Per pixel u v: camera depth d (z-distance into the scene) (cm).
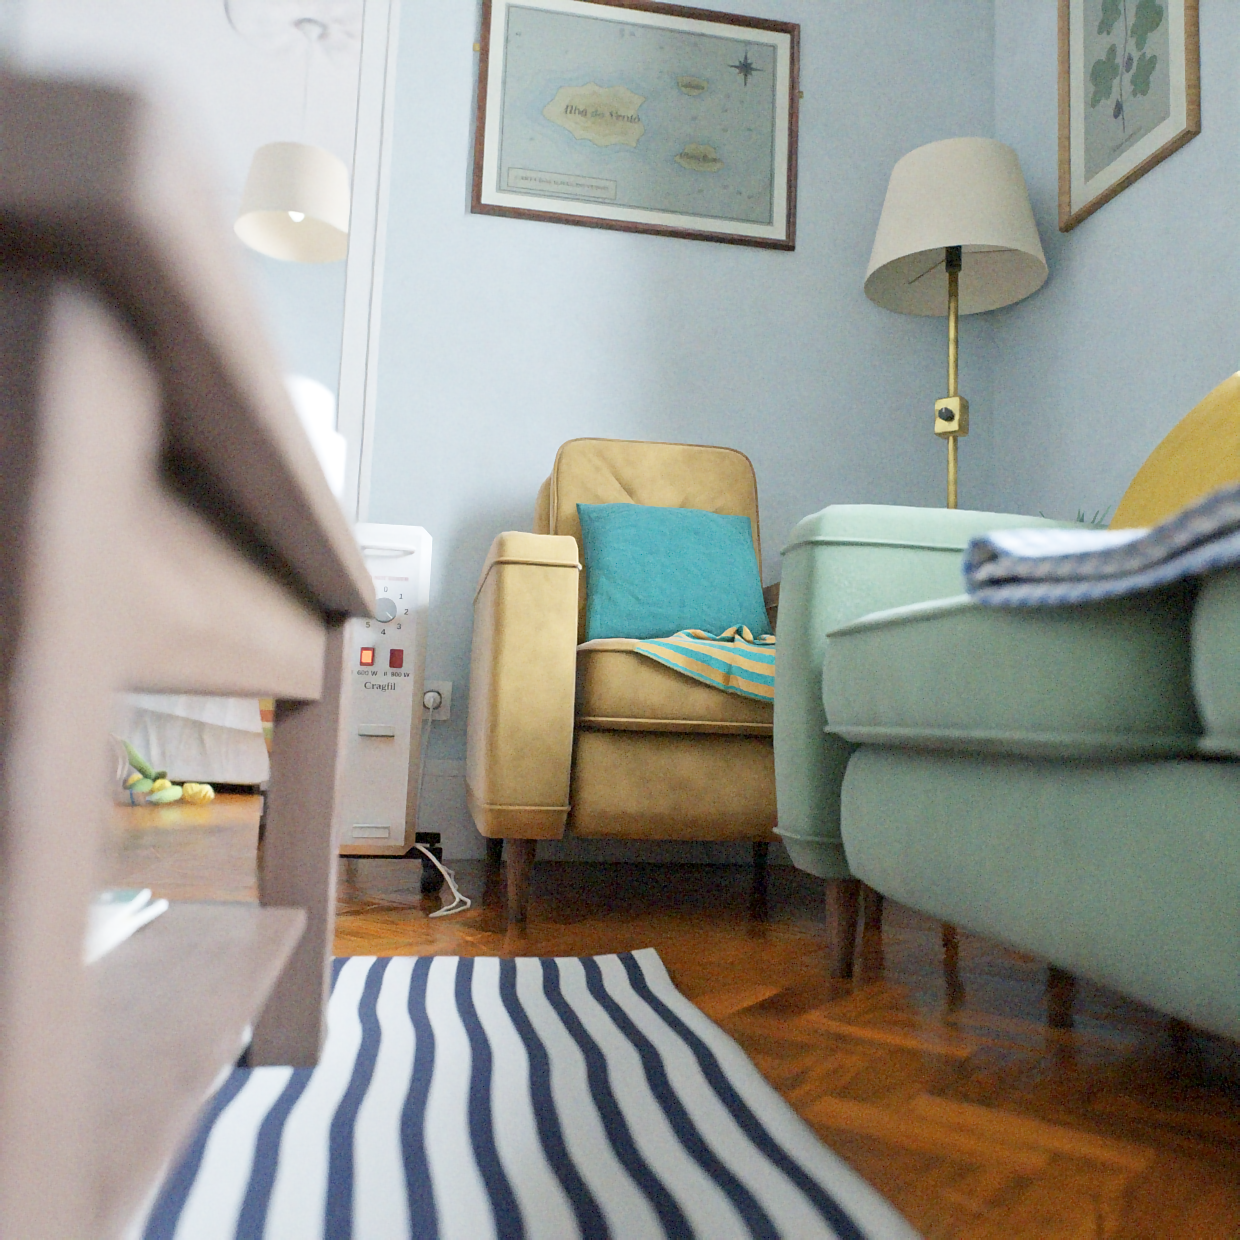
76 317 21.0
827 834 130.1
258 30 447.2
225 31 451.4
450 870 208.8
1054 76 246.1
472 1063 93.8
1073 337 232.8
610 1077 91.1
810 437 255.1
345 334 236.1
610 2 255.0
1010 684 83.1
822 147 263.0
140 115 19.5
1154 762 74.7
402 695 178.1
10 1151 19.9
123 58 473.1
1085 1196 73.0
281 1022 91.2
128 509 25.2
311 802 93.3
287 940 79.9
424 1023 105.3
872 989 128.8
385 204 239.7
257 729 378.4
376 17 244.3
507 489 240.8
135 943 76.4
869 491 256.5
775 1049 103.5
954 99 270.9
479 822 166.0
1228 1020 63.9
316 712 94.1
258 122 520.8
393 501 236.0
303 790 93.3
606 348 248.2
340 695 94.6
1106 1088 95.7
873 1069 98.5
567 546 164.0
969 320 265.7
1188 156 199.5
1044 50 250.9
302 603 77.1
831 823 130.2
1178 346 199.3
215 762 374.8
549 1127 79.8
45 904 21.1
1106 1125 86.6
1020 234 226.0
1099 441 221.5
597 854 234.8
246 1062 92.1
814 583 133.4
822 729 131.1
